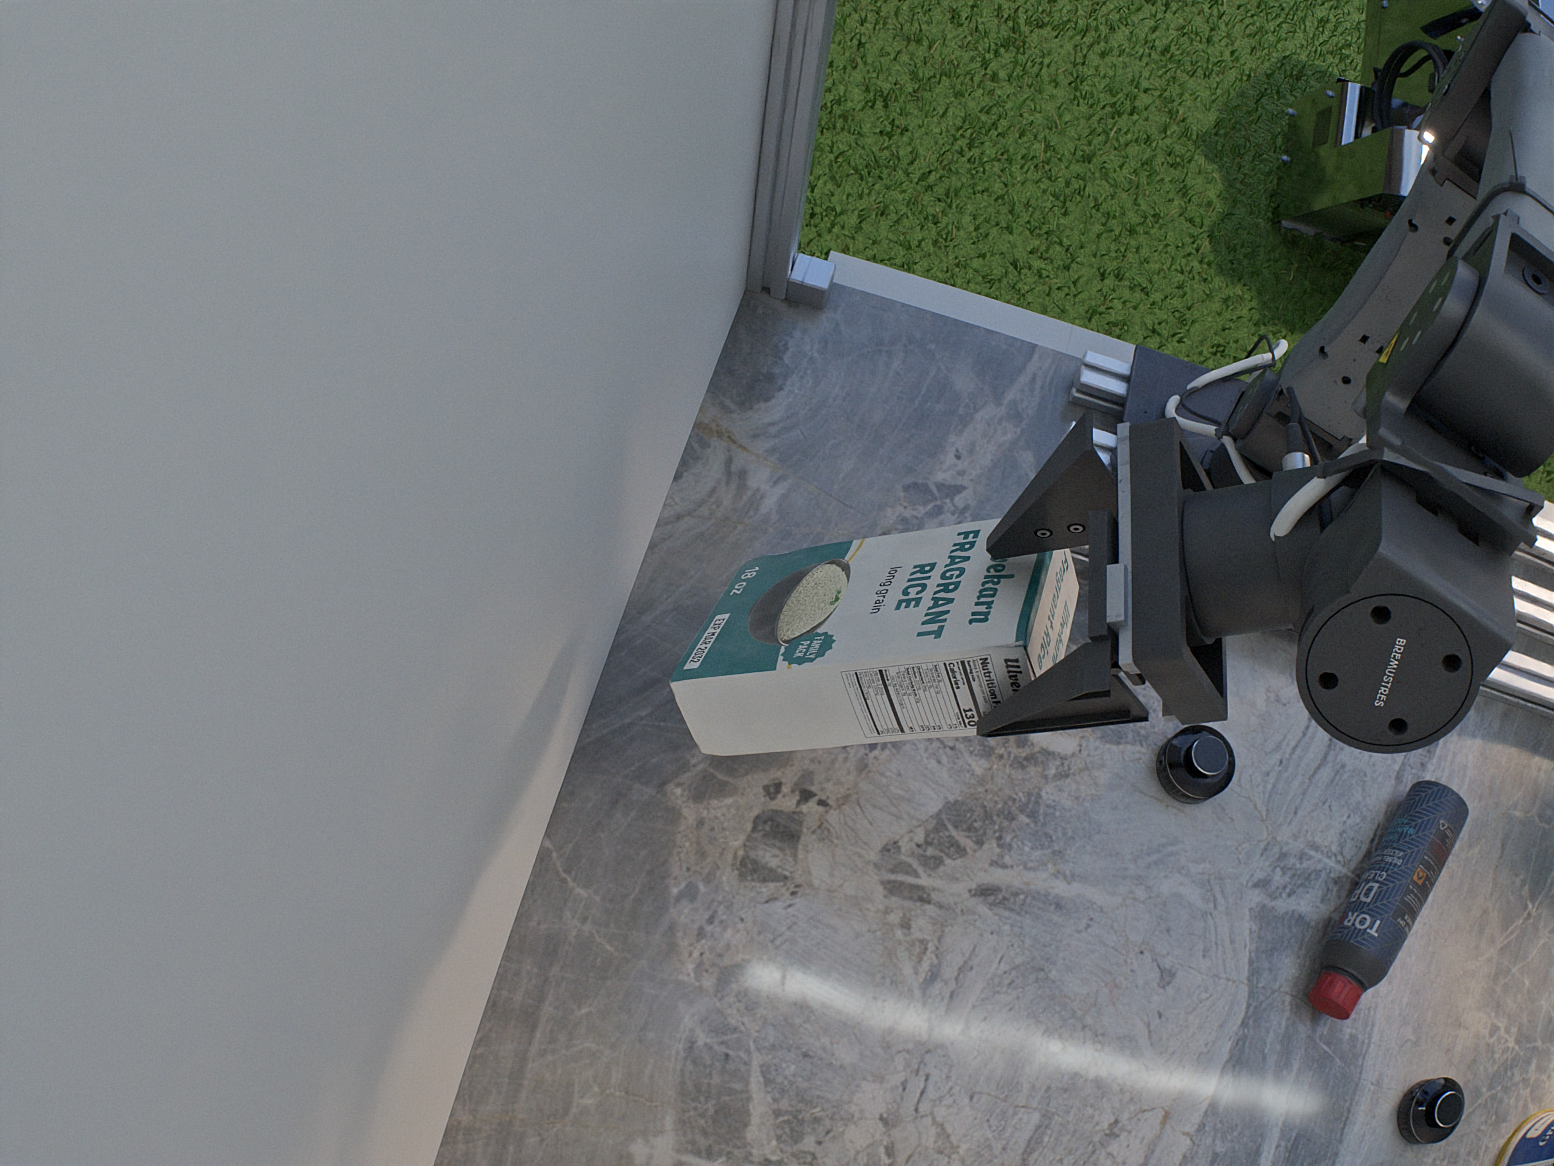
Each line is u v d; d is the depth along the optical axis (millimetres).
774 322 922
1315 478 408
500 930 704
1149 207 2016
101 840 219
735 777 791
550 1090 706
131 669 218
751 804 786
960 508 878
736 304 909
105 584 201
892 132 2001
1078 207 1998
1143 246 1981
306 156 226
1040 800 804
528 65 330
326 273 254
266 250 224
